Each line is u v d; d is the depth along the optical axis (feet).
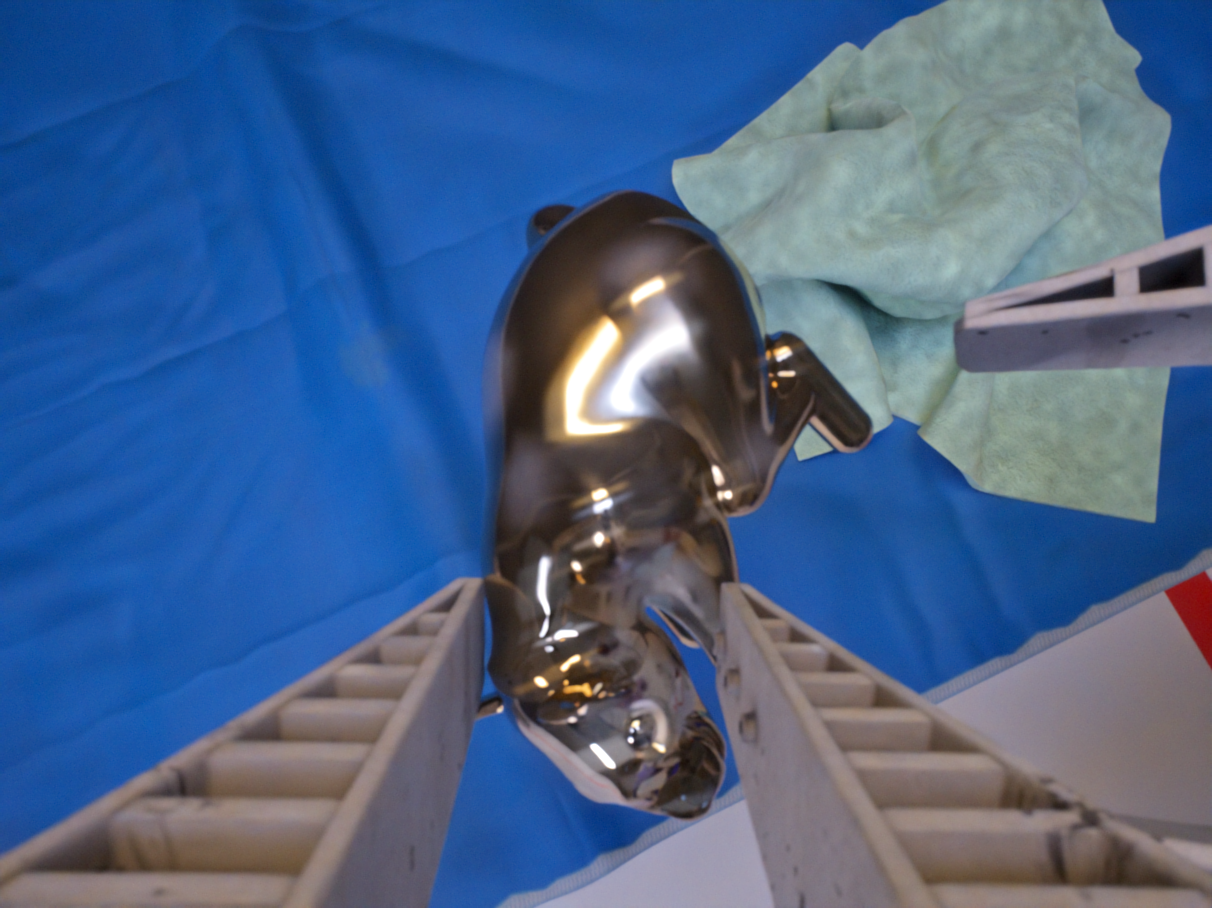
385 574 0.972
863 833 0.198
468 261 1.069
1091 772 0.929
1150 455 0.996
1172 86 1.135
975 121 0.957
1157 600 0.974
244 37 1.096
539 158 1.105
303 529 0.986
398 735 0.242
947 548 0.984
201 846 0.202
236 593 0.968
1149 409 1.005
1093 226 1.040
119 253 1.068
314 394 1.023
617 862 0.884
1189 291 0.331
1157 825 0.323
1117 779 0.927
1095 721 0.941
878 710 0.269
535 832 0.893
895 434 1.017
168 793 0.218
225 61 1.096
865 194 0.877
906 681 0.948
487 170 1.100
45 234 1.074
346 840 0.190
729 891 0.898
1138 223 1.062
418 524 0.958
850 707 0.294
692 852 0.907
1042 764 0.930
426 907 0.281
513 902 0.891
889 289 0.884
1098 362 0.390
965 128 0.960
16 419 1.014
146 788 0.211
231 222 1.080
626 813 0.908
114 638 0.955
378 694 0.291
